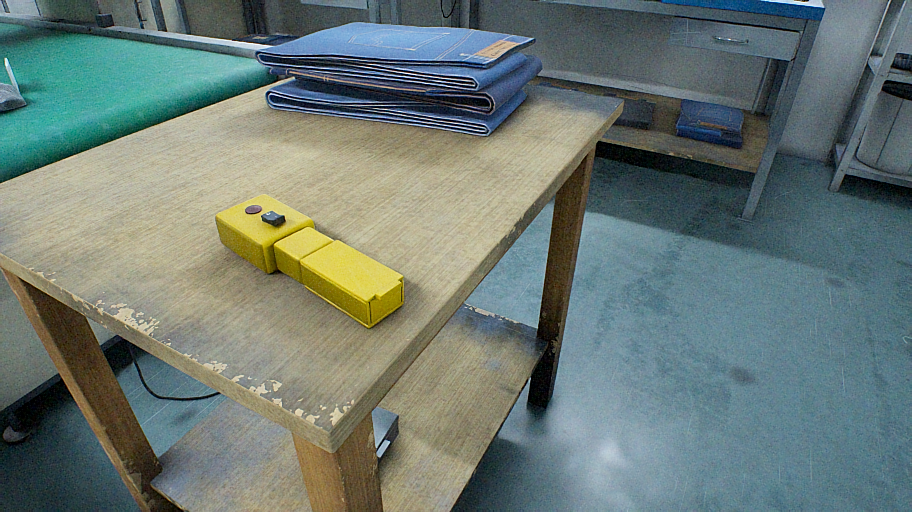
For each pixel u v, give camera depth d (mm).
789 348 1473
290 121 806
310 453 436
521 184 632
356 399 358
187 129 778
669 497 1096
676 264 1819
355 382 370
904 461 1158
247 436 957
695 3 1802
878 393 1331
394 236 532
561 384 1360
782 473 1140
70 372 700
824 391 1339
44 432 1204
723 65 2602
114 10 1431
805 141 2586
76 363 703
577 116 838
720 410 1290
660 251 1886
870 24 2229
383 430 915
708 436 1225
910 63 2025
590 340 1498
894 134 2127
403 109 796
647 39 2715
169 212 569
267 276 473
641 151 2652
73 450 1167
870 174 2212
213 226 545
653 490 1110
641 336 1514
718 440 1216
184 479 881
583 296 1666
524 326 1219
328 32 915
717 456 1179
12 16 1567
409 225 550
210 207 578
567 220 1002
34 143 760
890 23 2191
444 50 801
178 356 395
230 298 446
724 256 1864
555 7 2858
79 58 1157
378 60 767
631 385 1358
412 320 426
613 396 1327
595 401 1314
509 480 1130
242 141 738
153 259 493
